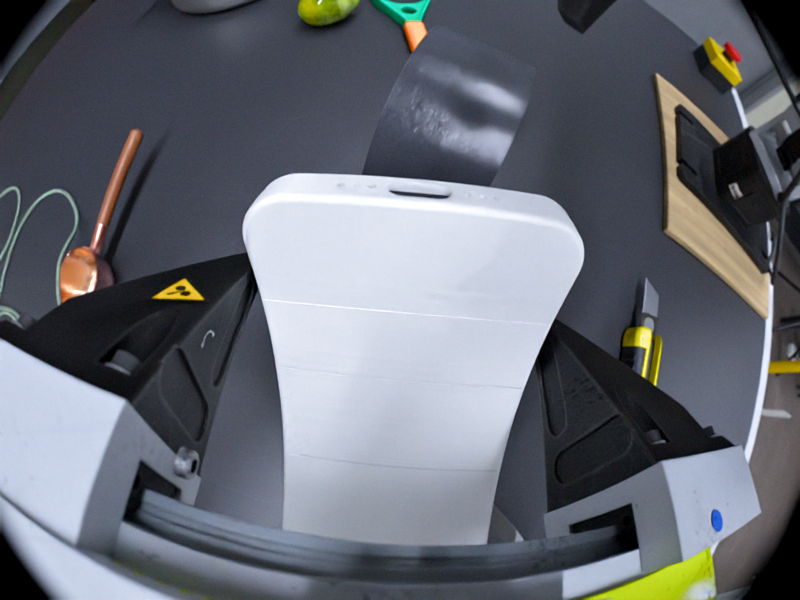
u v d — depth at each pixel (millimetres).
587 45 275
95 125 203
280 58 229
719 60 270
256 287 88
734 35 665
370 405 103
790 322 973
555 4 285
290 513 105
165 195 202
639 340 201
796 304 1306
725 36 709
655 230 242
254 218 67
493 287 76
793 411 1174
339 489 107
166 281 63
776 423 1131
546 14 277
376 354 94
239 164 211
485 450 106
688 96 293
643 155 255
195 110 214
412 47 230
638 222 240
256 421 188
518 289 76
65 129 199
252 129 216
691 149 246
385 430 105
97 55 215
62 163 195
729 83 291
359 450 107
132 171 202
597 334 220
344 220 66
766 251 247
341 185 67
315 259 74
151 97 213
